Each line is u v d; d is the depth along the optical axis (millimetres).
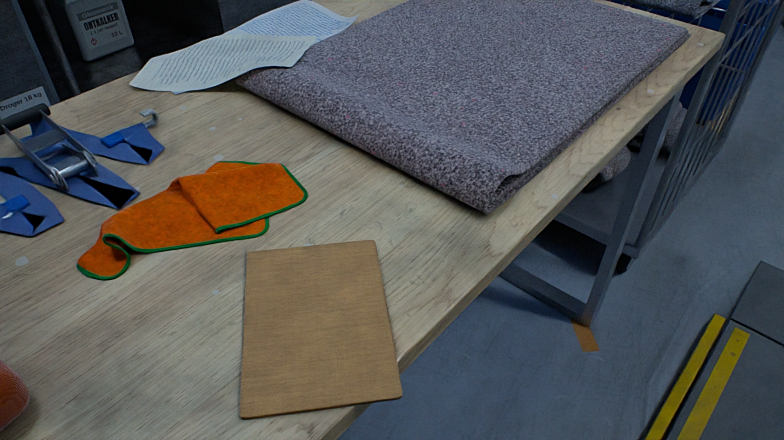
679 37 1070
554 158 819
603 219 1794
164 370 559
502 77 953
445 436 1440
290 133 862
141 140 840
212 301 623
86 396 538
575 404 1508
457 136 821
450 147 766
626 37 1069
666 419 1433
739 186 2186
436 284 643
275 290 630
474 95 910
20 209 725
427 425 1462
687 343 1652
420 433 1446
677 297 1779
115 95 940
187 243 686
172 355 572
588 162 814
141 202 717
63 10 2272
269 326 594
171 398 537
